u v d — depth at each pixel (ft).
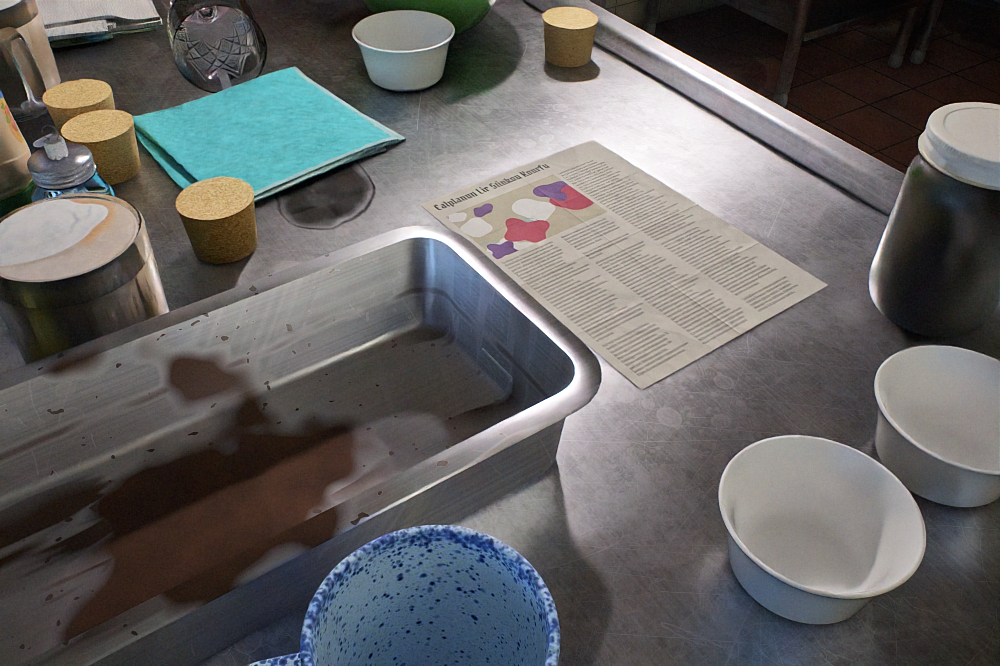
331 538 1.209
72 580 1.390
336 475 1.550
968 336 1.848
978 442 1.608
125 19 2.896
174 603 1.129
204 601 1.134
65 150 1.853
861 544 1.424
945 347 1.603
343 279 1.680
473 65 2.765
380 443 1.605
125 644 1.090
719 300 1.922
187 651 1.253
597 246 2.063
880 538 1.384
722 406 1.692
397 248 1.717
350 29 2.955
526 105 2.575
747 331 1.853
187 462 1.568
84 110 2.281
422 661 1.241
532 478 1.538
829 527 1.464
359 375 1.734
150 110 2.528
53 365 1.448
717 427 1.652
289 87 2.583
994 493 1.466
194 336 1.556
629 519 1.495
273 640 1.325
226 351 1.609
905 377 1.605
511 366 1.649
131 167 2.247
